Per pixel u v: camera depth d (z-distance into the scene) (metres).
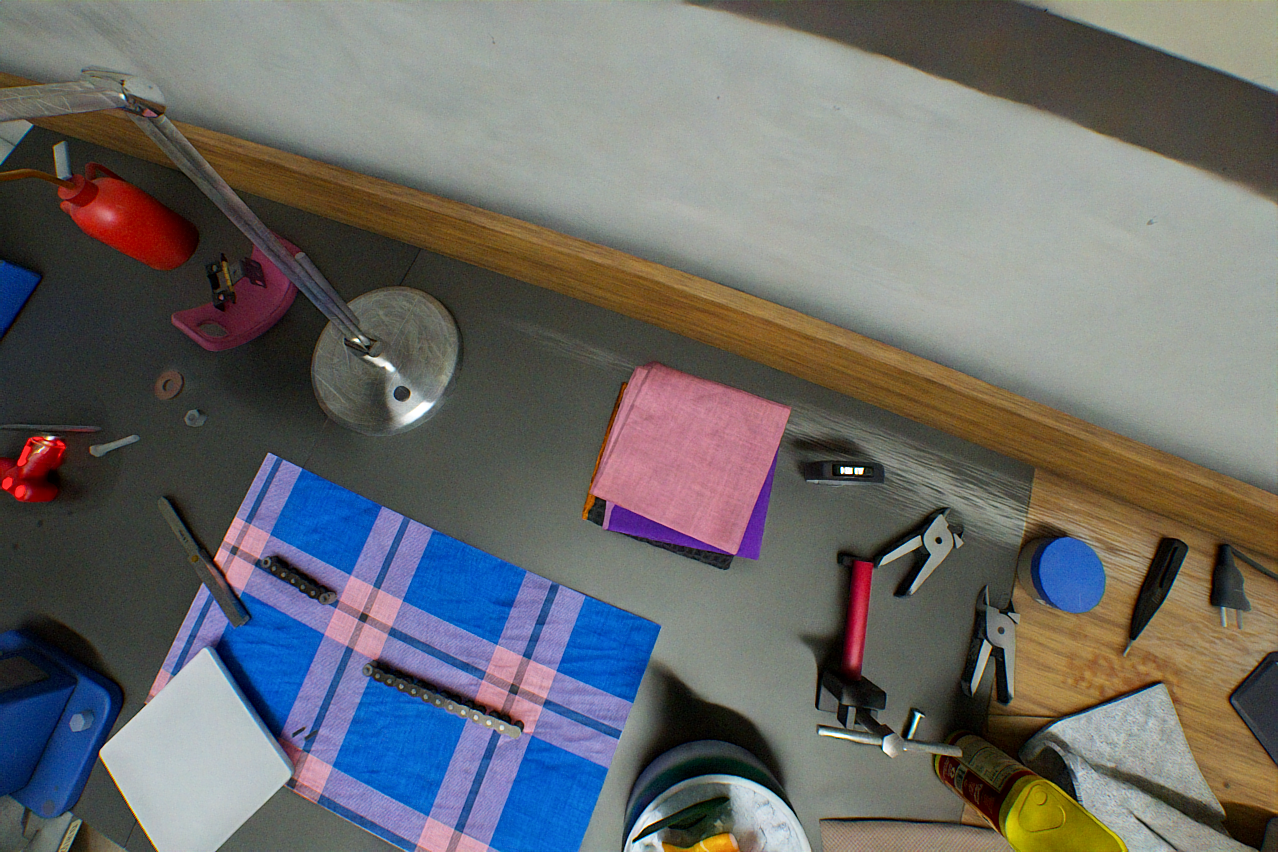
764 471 0.382
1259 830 0.330
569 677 0.367
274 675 0.366
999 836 0.331
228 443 0.417
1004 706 0.358
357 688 0.364
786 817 0.303
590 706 0.361
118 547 0.393
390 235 0.460
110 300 0.457
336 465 0.412
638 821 0.291
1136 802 0.315
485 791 0.345
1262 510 0.311
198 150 0.419
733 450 0.392
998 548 0.390
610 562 0.391
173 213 0.447
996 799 0.282
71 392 0.432
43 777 0.333
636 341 0.438
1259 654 0.363
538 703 0.362
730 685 0.366
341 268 0.462
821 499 0.402
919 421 0.413
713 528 0.375
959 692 0.362
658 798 0.295
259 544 0.392
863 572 0.360
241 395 0.429
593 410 0.422
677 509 0.382
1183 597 0.376
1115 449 0.320
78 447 0.417
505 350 0.437
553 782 0.347
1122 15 0.107
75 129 0.484
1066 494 0.400
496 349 0.437
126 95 0.169
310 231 0.474
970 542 0.391
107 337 0.446
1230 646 0.365
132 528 0.398
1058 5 0.111
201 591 0.382
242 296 0.442
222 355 0.440
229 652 0.370
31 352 0.444
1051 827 0.268
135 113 0.177
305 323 0.447
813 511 0.399
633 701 0.362
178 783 0.339
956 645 0.371
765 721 0.359
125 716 0.358
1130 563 0.384
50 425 0.417
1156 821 0.309
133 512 0.401
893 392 0.378
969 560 0.388
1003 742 0.352
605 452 0.398
